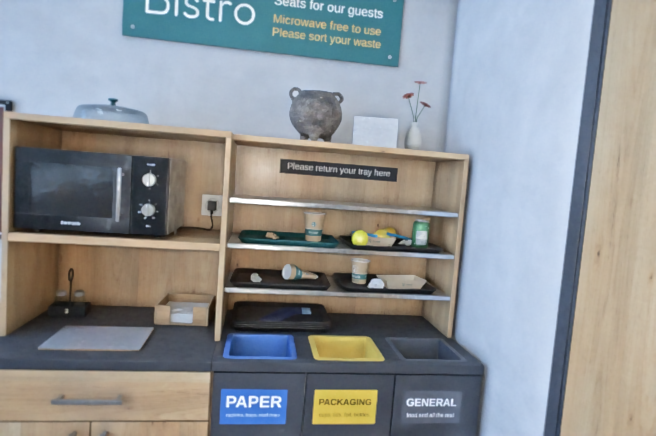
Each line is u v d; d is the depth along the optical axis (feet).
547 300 4.163
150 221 5.060
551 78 4.309
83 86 5.994
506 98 5.093
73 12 5.898
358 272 6.178
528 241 4.512
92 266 6.145
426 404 5.024
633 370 3.185
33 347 4.665
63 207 4.944
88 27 5.939
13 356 4.420
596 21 3.742
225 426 4.728
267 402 4.767
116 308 6.124
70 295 5.755
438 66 6.642
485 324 5.241
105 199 4.997
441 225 6.350
